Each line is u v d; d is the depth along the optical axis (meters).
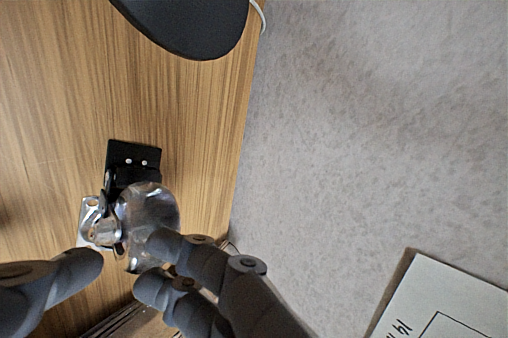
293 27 0.208
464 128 0.131
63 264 0.061
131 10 0.115
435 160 0.143
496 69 0.118
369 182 0.176
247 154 0.285
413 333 0.164
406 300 0.163
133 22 0.121
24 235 0.121
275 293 0.053
